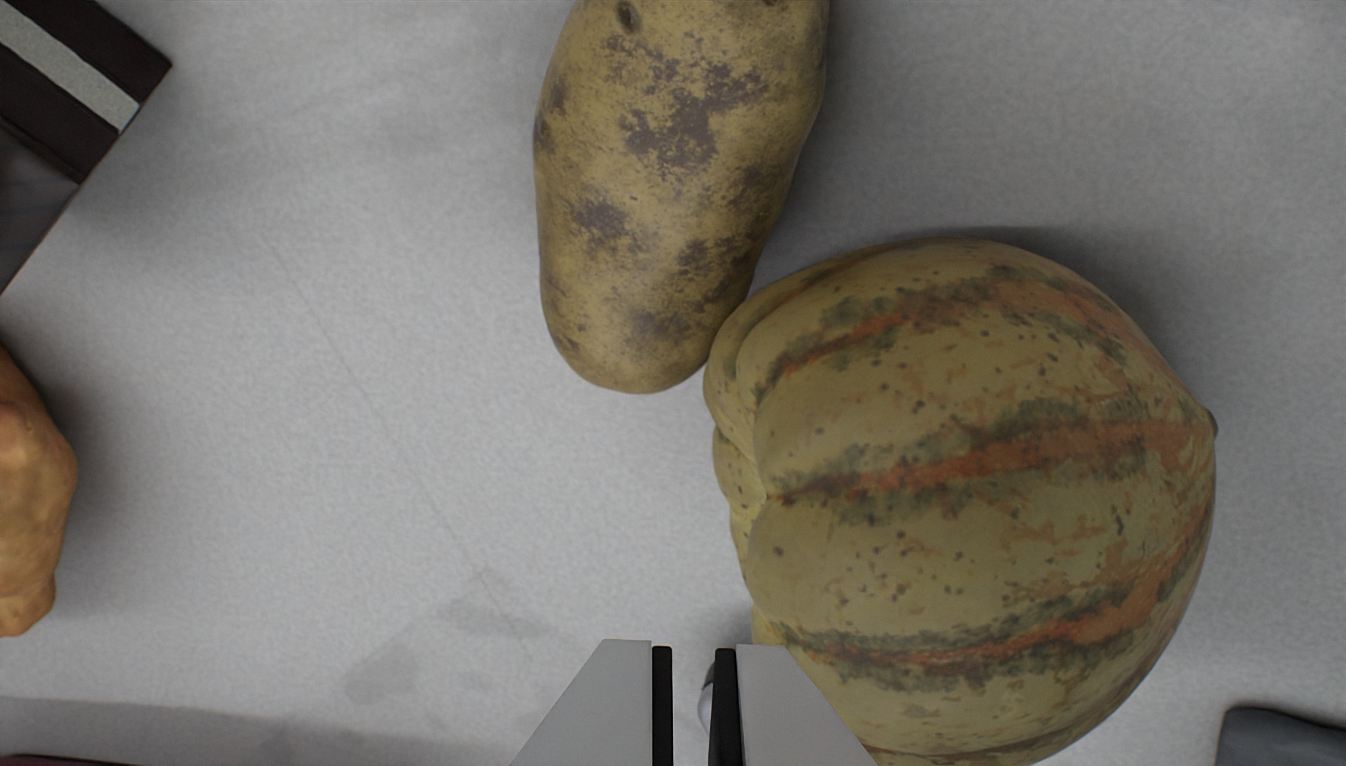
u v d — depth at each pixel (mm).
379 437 461
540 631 488
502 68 393
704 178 357
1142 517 336
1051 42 363
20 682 548
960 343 333
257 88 409
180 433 475
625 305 374
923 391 329
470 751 522
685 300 375
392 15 391
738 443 378
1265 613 433
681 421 437
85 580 515
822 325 342
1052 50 364
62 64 390
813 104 356
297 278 437
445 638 498
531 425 448
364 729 527
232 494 483
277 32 399
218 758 548
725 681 202
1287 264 379
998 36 364
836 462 331
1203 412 371
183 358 460
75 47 394
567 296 379
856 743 190
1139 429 340
